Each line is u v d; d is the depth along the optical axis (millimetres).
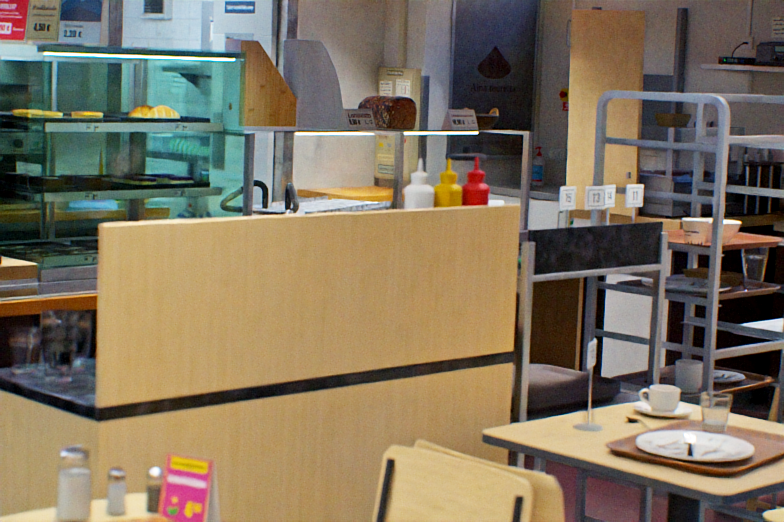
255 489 3592
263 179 8857
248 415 3554
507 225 4047
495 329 4061
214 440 3498
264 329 3557
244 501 3575
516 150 9586
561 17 9532
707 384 4671
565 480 6498
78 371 3643
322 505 3733
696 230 4791
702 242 4807
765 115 8589
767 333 5094
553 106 9614
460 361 3989
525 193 6794
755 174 7961
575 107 7815
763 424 4141
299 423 3657
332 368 3705
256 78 5914
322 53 6105
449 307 3941
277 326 3581
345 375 3735
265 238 3529
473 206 3966
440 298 3916
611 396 4551
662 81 8988
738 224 4939
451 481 3306
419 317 3875
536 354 6833
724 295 4814
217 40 9072
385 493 3387
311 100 6204
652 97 4751
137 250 3307
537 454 3810
